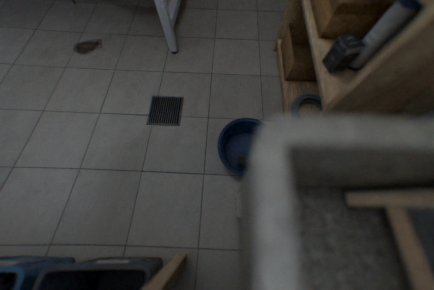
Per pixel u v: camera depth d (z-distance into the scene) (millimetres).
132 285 833
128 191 996
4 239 906
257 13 1608
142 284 834
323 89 686
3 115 1170
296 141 221
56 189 996
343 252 420
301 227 438
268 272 169
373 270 409
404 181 370
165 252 887
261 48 1439
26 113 1179
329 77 710
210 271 859
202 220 945
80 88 1262
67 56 1375
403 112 628
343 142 221
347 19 715
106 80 1293
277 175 204
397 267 413
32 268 667
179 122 1165
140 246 897
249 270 250
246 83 1300
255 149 217
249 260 251
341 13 695
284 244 178
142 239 907
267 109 1217
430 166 280
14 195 984
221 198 989
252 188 233
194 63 1367
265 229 183
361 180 381
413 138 225
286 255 174
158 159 1070
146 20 1550
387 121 234
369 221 447
